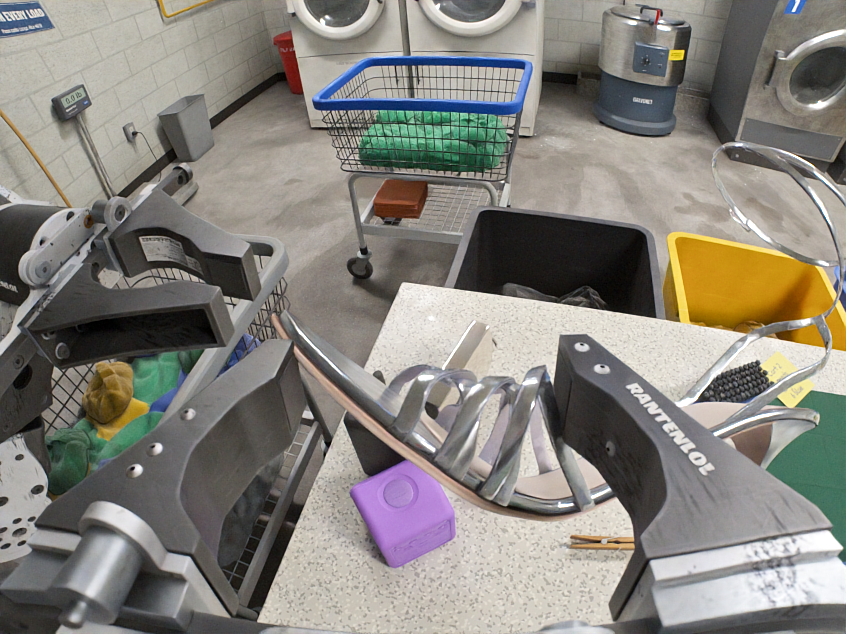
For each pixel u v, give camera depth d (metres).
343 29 2.649
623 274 1.095
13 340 0.153
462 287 0.985
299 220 2.488
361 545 0.451
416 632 0.386
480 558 0.433
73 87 2.214
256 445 0.123
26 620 0.067
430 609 0.401
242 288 0.192
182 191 2.747
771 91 2.303
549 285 1.186
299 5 2.562
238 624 0.069
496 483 0.128
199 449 0.101
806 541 0.067
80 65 2.258
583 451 0.125
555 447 0.134
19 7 1.900
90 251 0.198
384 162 1.658
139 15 2.560
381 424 0.126
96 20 2.272
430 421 0.178
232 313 0.761
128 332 0.179
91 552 0.060
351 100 1.420
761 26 2.149
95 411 0.818
